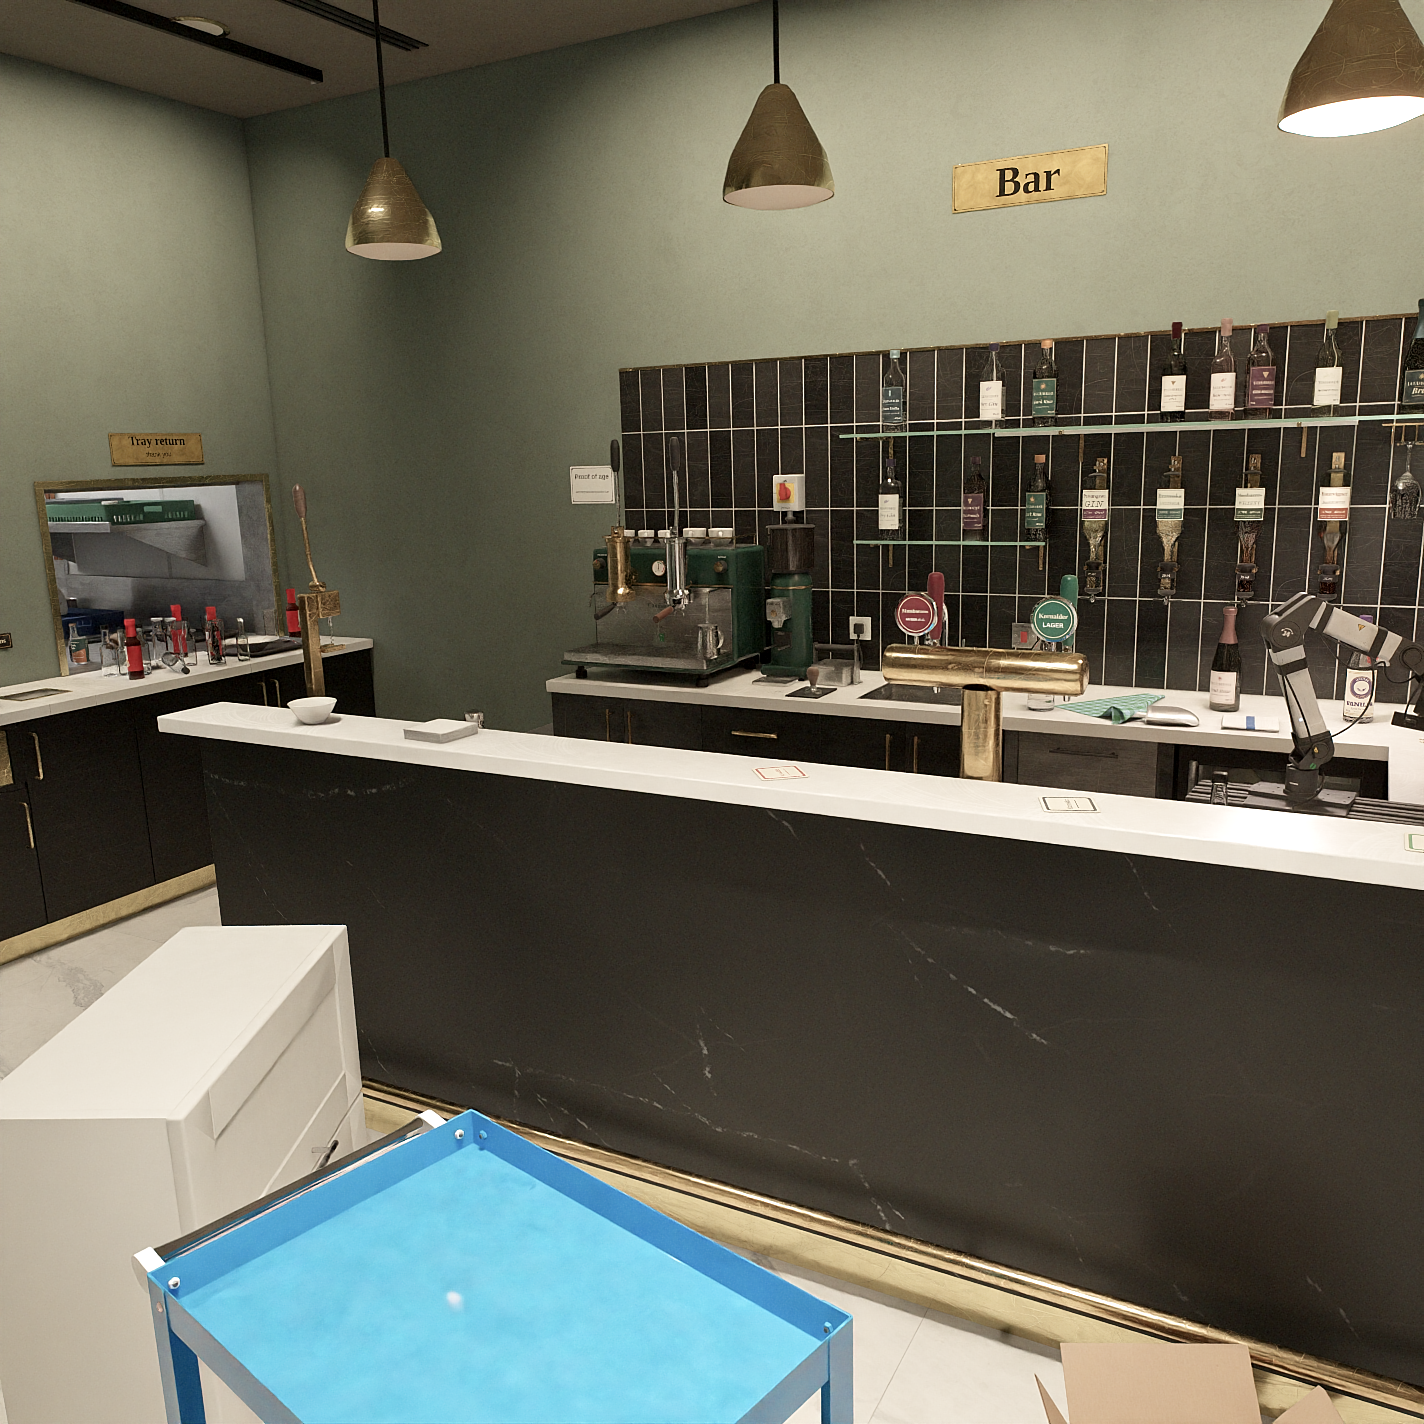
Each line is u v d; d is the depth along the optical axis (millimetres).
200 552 6128
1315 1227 2049
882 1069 2394
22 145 4622
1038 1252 2308
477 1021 2905
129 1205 1851
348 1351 1210
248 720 2996
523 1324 1241
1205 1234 2144
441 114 4970
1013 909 2198
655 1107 2692
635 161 4594
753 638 4551
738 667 4691
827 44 4163
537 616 5234
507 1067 2887
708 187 4473
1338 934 1942
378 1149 1538
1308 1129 2024
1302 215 3592
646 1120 2712
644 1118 2714
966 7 3926
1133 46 3719
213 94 5115
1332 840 1873
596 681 4486
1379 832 1904
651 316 4689
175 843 4869
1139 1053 2137
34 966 4310
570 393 4934
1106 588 4064
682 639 4530
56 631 4876
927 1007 2320
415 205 2793
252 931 2537
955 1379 2277
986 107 3956
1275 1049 2024
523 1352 1202
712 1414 1117
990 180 3991
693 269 4566
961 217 4062
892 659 2326
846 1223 2413
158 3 4099
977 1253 2372
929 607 2301
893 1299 2496
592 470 4951
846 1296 2509
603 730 4475
